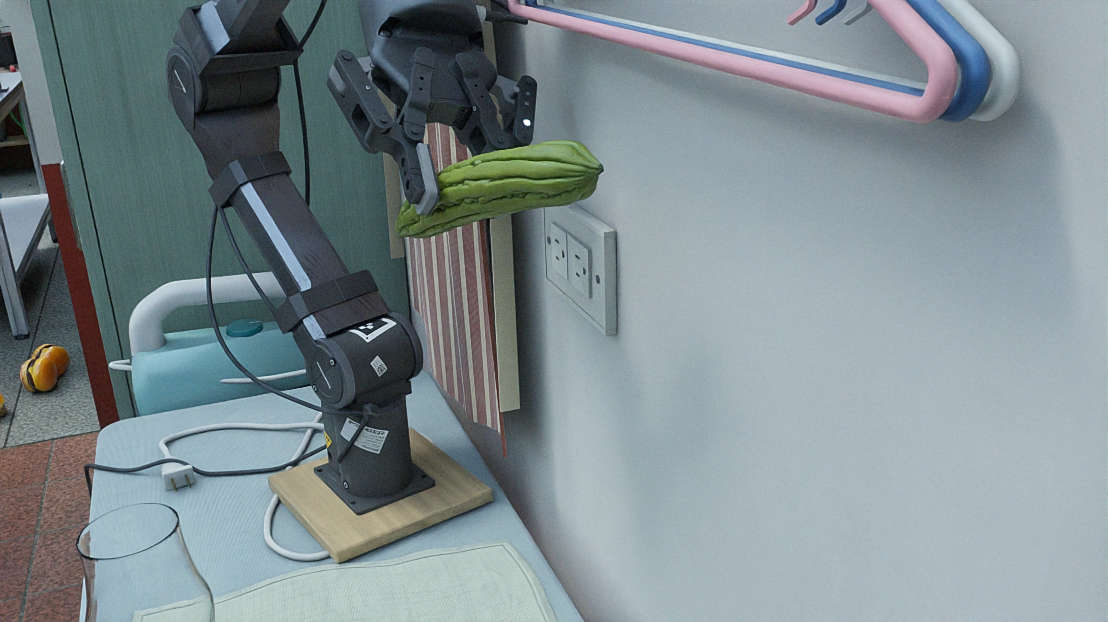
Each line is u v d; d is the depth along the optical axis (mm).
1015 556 347
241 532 872
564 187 504
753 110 460
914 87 334
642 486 661
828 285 426
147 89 1128
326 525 852
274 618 761
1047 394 322
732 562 554
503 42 787
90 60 1098
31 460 2779
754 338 492
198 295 1116
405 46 620
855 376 418
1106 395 300
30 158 6096
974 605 371
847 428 430
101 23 1090
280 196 890
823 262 427
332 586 796
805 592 485
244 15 809
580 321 723
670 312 578
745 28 455
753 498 519
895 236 380
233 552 844
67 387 3209
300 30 1166
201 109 875
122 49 1105
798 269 446
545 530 895
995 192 329
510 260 757
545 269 750
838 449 439
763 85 449
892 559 414
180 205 1183
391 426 867
